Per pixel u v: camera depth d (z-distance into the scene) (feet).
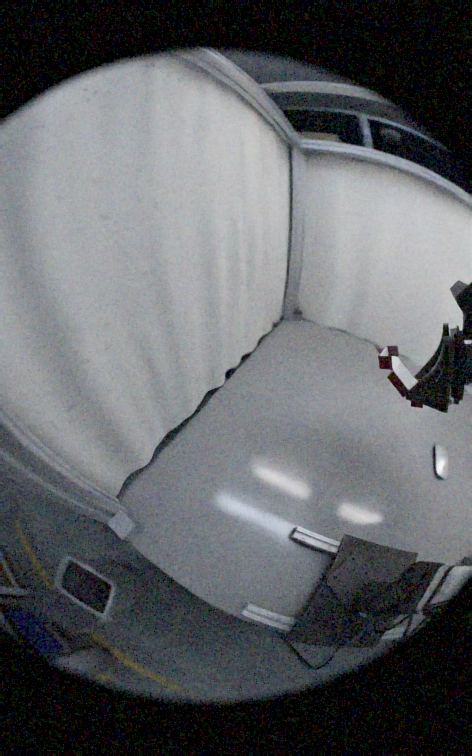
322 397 1.457
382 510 0.689
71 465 0.646
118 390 0.799
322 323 2.446
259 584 0.556
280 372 1.729
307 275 2.241
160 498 0.955
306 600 0.428
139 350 0.862
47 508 2.816
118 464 0.957
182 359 1.103
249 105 0.416
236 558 0.683
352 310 2.111
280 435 1.235
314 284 2.234
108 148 0.288
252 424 1.324
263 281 1.718
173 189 0.579
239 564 0.656
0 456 0.282
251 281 1.494
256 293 1.605
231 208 0.941
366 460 0.978
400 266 1.319
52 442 0.552
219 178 0.727
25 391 0.439
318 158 1.059
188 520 0.857
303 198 1.479
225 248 1.090
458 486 0.477
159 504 0.927
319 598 0.384
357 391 1.465
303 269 2.226
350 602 0.291
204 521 0.851
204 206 0.761
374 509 0.715
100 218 0.453
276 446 1.174
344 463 1.002
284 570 0.595
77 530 2.598
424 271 1.114
